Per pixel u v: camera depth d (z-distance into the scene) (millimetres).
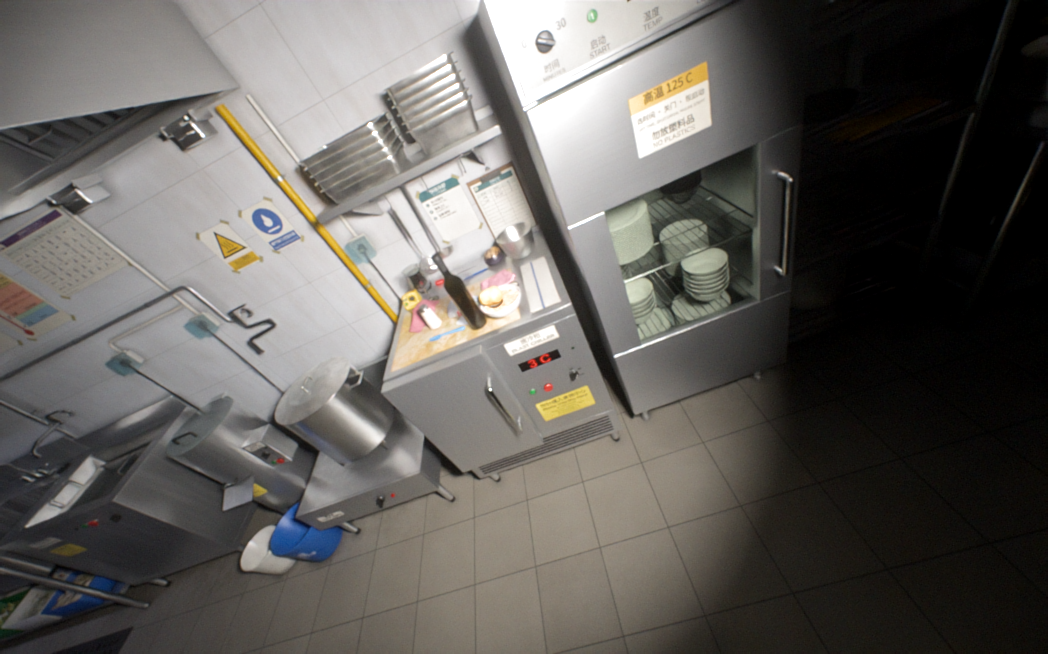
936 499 1259
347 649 1671
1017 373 1422
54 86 763
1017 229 1507
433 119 1264
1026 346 1474
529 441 1650
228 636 1959
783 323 1466
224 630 1995
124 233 1607
